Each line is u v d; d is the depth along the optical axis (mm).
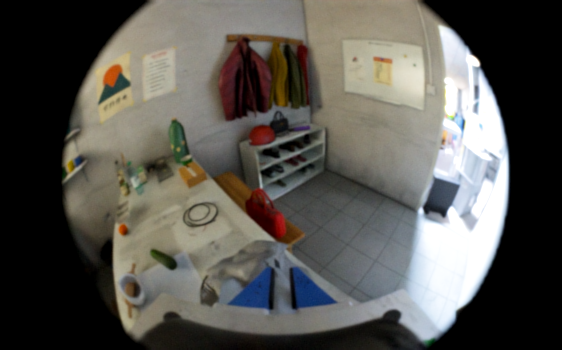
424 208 1488
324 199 1870
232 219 639
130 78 713
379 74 1290
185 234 562
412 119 1248
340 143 2074
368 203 1745
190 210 679
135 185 742
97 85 466
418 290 766
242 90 1382
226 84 1194
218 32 1038
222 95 1248
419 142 1277
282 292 281
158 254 415
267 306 60
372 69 1318
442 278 737
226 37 1117
